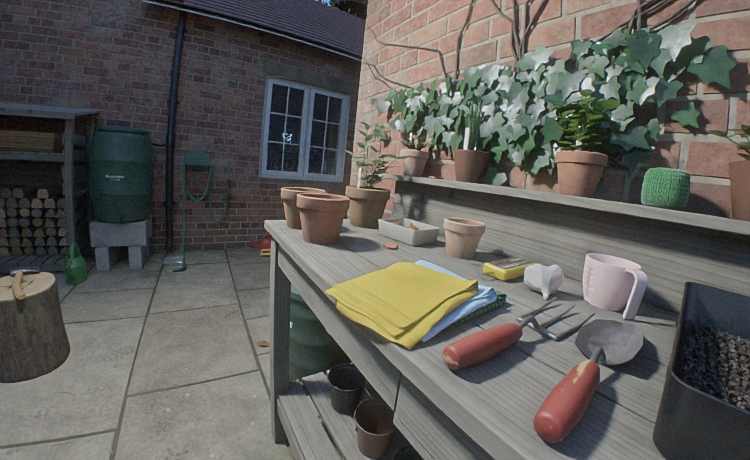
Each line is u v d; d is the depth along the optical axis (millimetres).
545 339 309
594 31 546
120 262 2217
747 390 185
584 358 270
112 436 765
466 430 200
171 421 893
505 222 680
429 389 238
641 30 432
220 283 2154
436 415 263
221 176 2869
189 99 2568
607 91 500
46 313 945
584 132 497
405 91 1071
